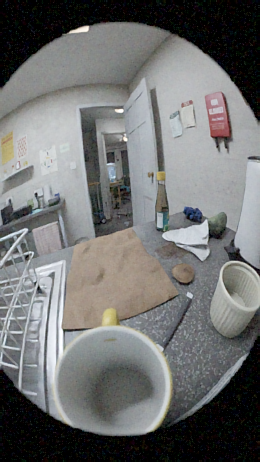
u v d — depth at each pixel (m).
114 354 0.094
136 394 0.078
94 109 1.483
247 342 0.062
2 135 0.957
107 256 0.334
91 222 1.906
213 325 0.123
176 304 0.181
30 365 0.094
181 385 0.075
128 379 0.095
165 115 1.007
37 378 0.082
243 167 0.429
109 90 1.402
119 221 3.328
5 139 1.010
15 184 1.304
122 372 0.104
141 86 0.969
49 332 0.153
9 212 1.167
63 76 0.909
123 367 0.109
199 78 0.456
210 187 0.764
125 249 0.323
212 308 0.136
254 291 0.089
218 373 0.061
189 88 0.598
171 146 1.083
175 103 0.819
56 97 1.167
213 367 0.073
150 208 1.520
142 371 0.092
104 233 2.830
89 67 0.912
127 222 2.961
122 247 0.335
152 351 0.063
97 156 3.233
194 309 0.161
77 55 0.647
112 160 7.124
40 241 1.332
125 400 0.073
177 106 0.813
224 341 0.092
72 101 1.285
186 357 0.104
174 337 0.135
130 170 1.878
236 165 0.482
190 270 0.224
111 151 6.836
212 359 0.083
